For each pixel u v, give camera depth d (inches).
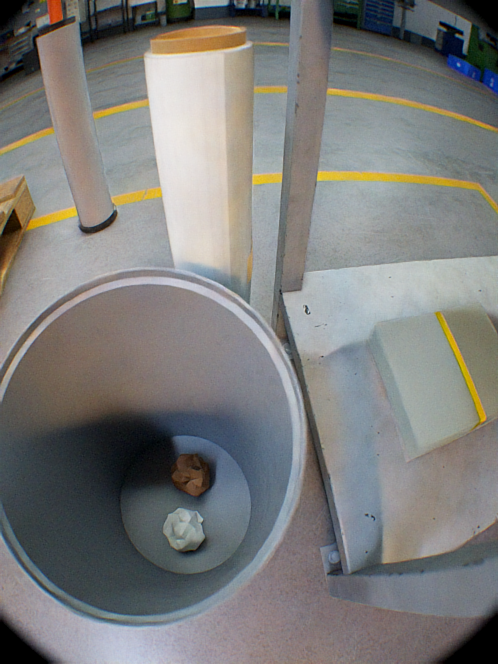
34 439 10.71
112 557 12.00
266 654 12.50
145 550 15.96
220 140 10.30
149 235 31.05
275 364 10.10
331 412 16.22
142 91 60.52
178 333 13.63
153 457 19.31
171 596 8.64
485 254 30.87
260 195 34.61
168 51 8.03
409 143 46.06
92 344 12.93
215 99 9.14
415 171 40.20
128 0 158.71
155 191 35.47
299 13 9.07
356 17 183.82
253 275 27.96
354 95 59.13
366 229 31.79
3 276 27.69
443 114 61.28
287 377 9.74
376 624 13.04
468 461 14.09
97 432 15.30
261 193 34.84
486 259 23.22
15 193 29.75
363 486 14.00
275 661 12.19
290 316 19.57
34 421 10.85
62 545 8.98
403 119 53.25
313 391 16.90
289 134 13.69
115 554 12.65
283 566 15.78
